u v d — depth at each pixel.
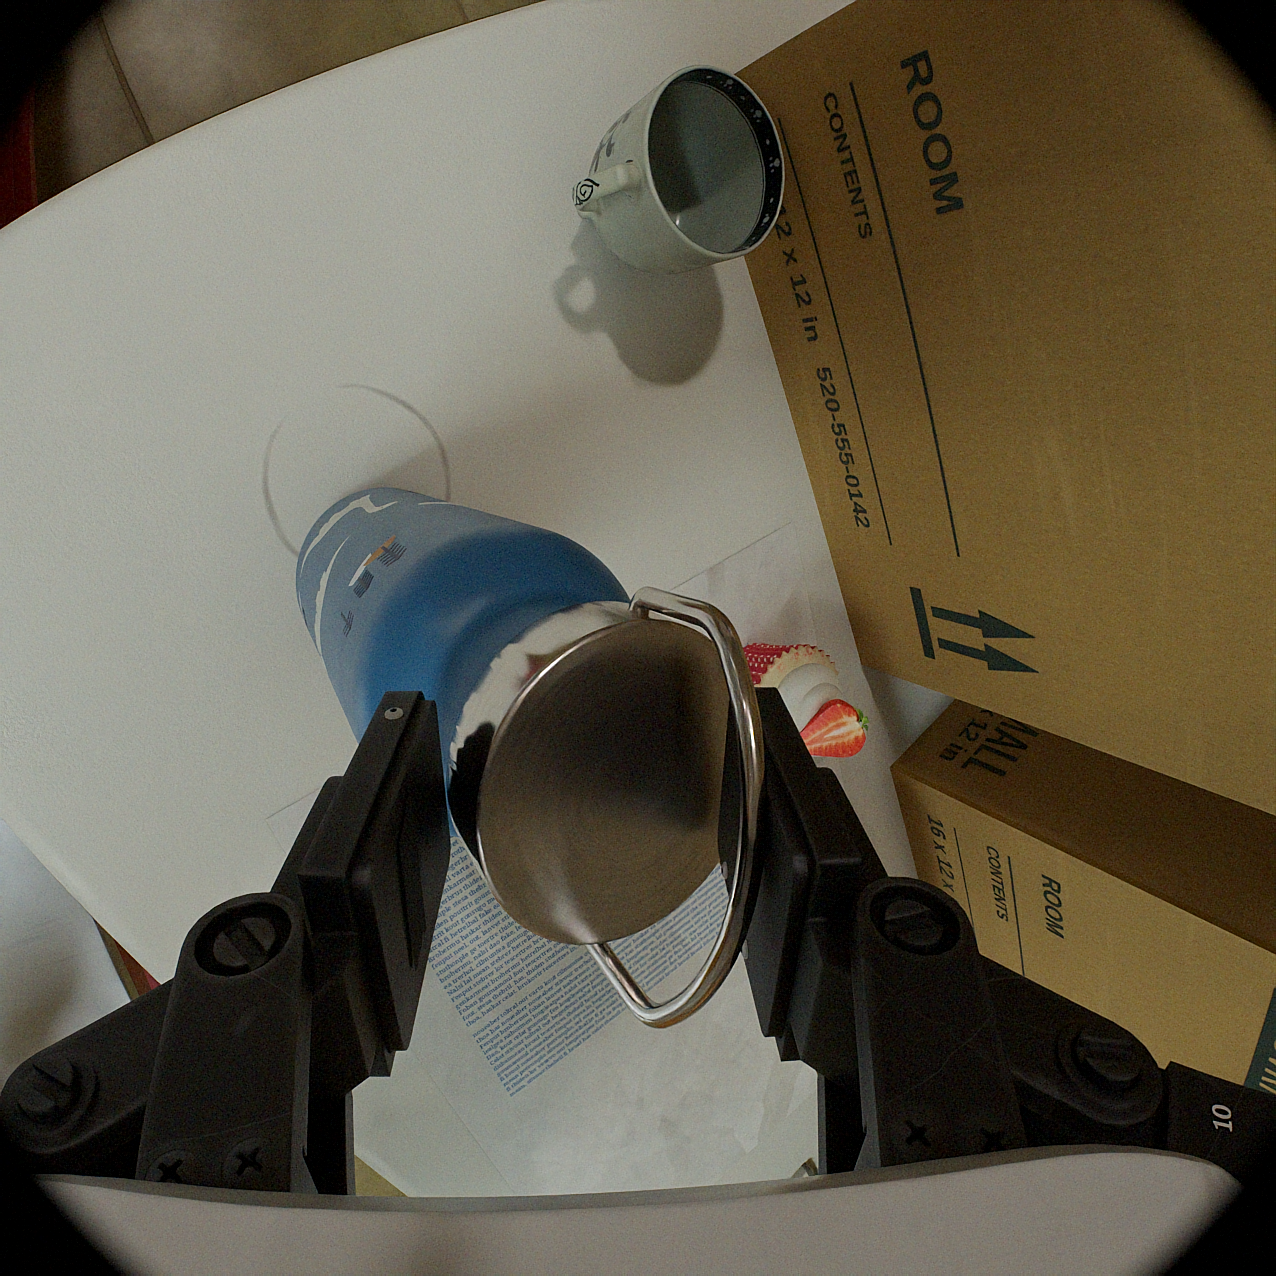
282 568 0.259
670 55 0.294
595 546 0.327
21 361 0.201
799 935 0.080
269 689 0.265
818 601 0.413
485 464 0.292
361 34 0.820
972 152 0.221
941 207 0.242
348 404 0.259
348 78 0.234
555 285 0.291
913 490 0.331
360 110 0.238
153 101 0.718
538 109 0.271
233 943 0.065
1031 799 0.414
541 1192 0.396
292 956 0.063
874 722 0.464
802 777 0.087
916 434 0.311
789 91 0.264
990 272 0.241
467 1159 0.363
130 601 0.234
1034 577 0.299
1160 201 0.183
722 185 0.287
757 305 0.347
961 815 0.442
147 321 0.219
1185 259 0.186
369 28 0.823
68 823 0.235
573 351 0.302
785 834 0.079
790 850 0.077
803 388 0.354
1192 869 0.334
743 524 0.371
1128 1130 0.055
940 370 0.283
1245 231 0.168
